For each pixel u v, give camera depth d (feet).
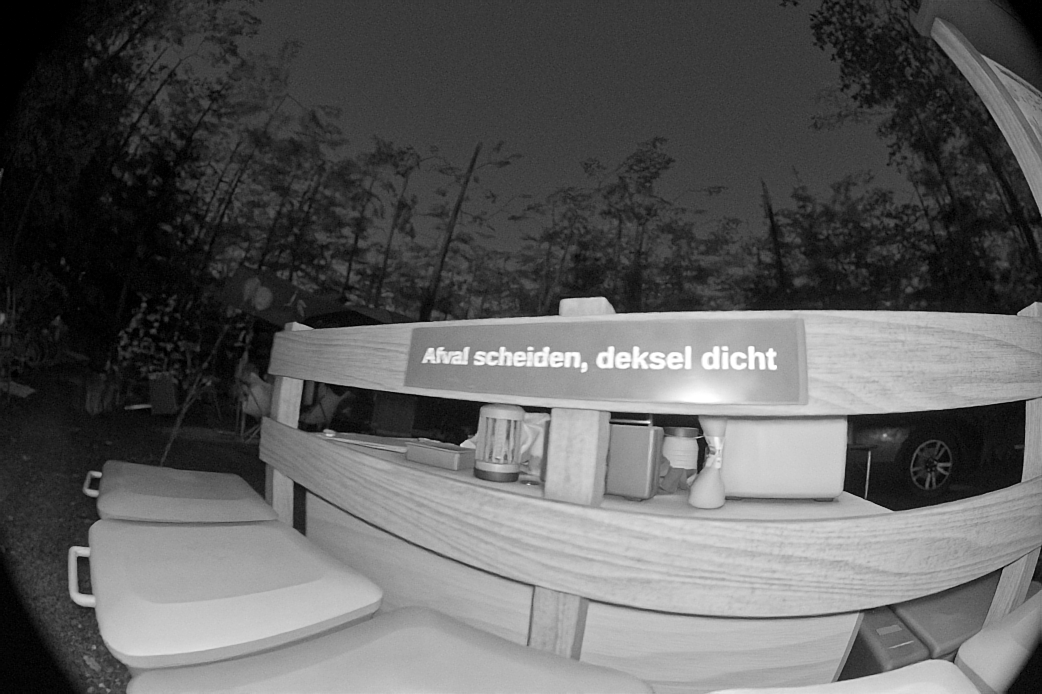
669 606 0.964
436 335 1.631
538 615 1.202
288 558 1.065
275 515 1.559
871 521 0.739
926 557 0.569
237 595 0.672
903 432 7.858
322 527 2.396
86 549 0.325
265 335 52.112
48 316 9.084
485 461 2.044
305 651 0.586
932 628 0.671
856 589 0.685
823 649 0.904
